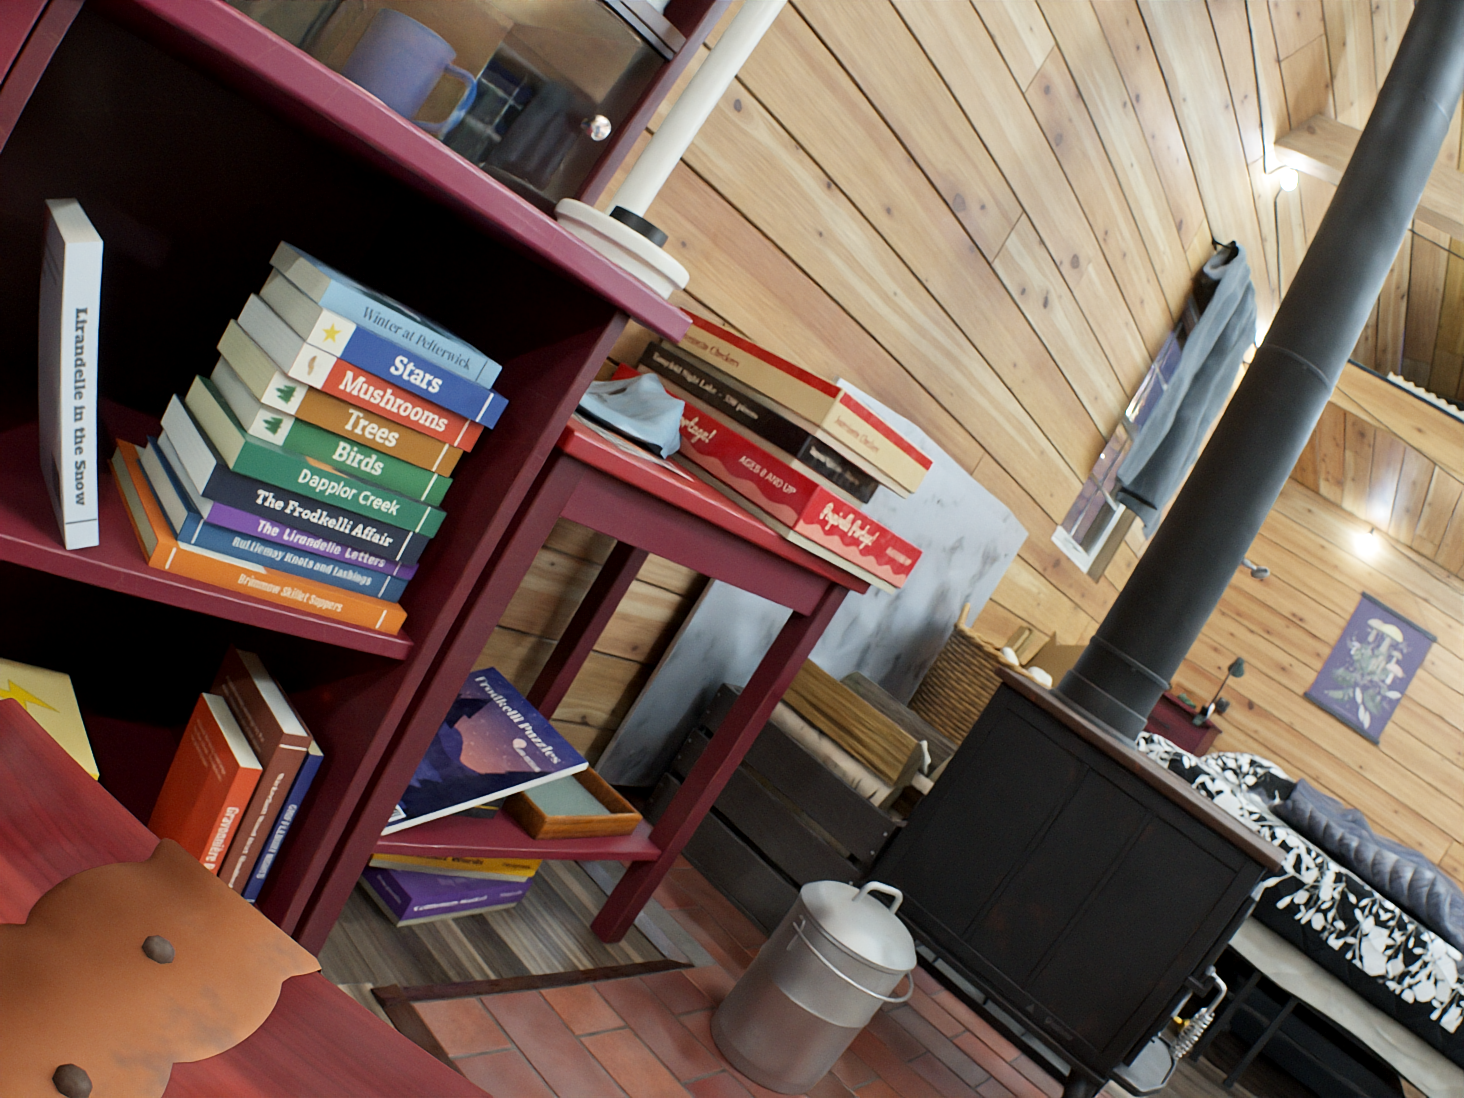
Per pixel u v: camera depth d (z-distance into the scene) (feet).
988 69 5.250
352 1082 0.698
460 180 2.024
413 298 3.143
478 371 2.533
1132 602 5.047
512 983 3.747
